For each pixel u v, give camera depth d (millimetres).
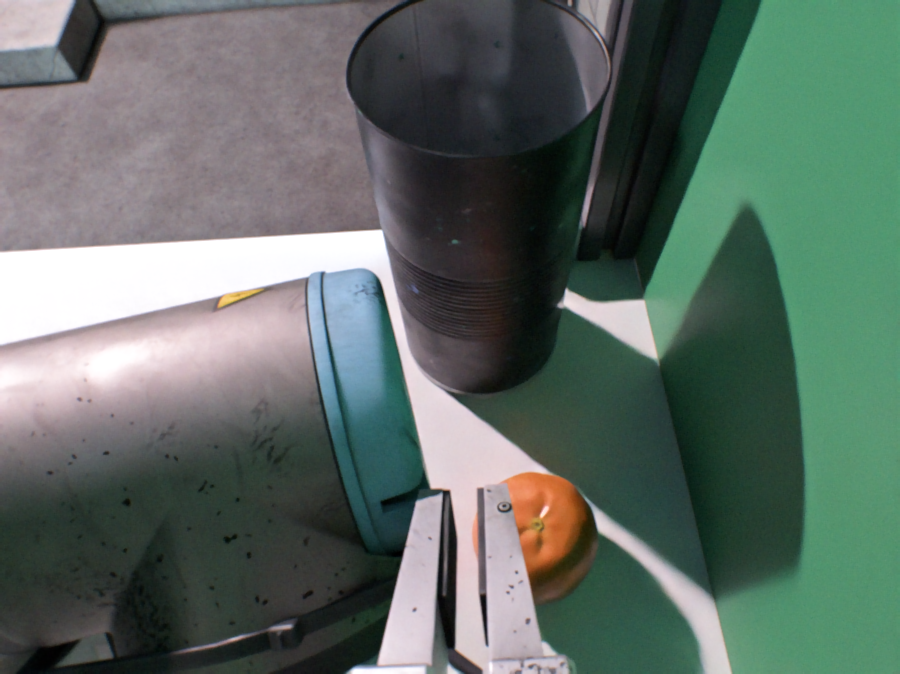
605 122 329
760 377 255
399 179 233
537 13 259
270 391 151
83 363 157
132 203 1561
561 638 313
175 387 151
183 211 1541
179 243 453
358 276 176
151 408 149
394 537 166
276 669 149
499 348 328
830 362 205
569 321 407
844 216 193
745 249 262
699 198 308
